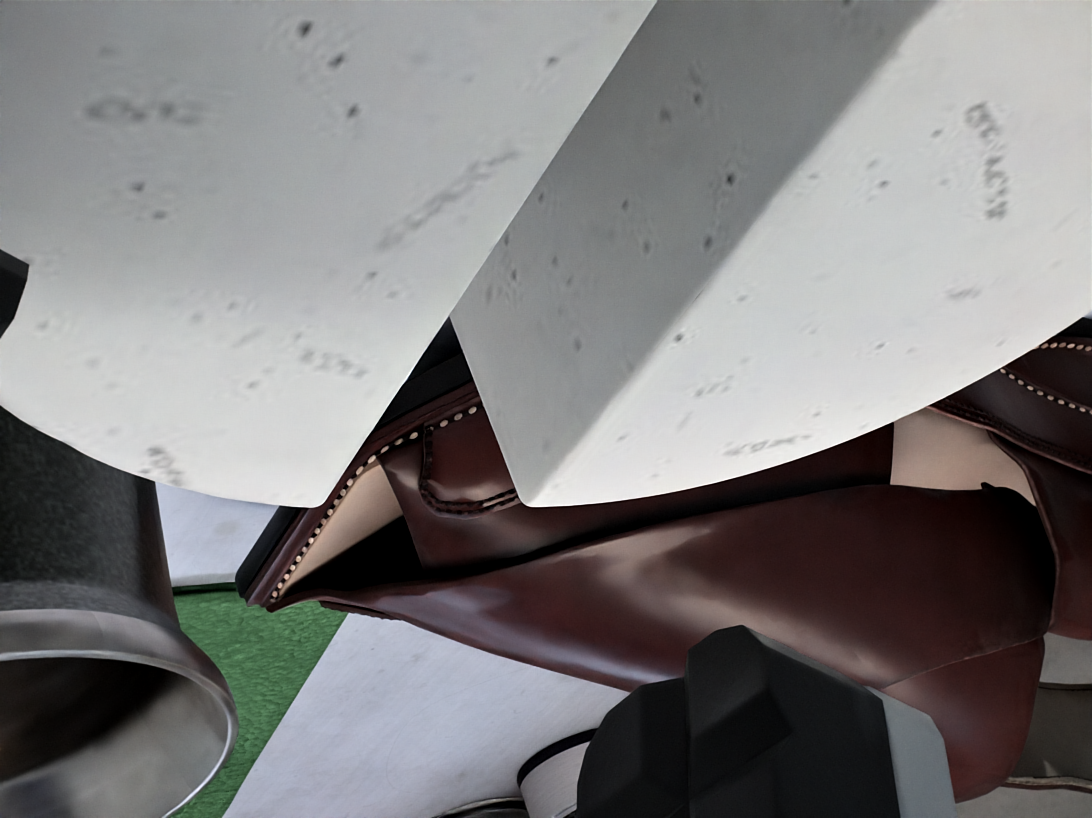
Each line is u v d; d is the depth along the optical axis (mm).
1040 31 157
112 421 158
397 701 535
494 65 137
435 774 595
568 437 192
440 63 135
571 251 193
